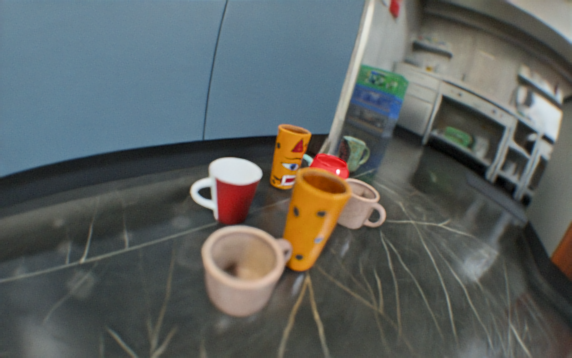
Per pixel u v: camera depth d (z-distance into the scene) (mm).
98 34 201
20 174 210
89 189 352
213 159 581
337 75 650
